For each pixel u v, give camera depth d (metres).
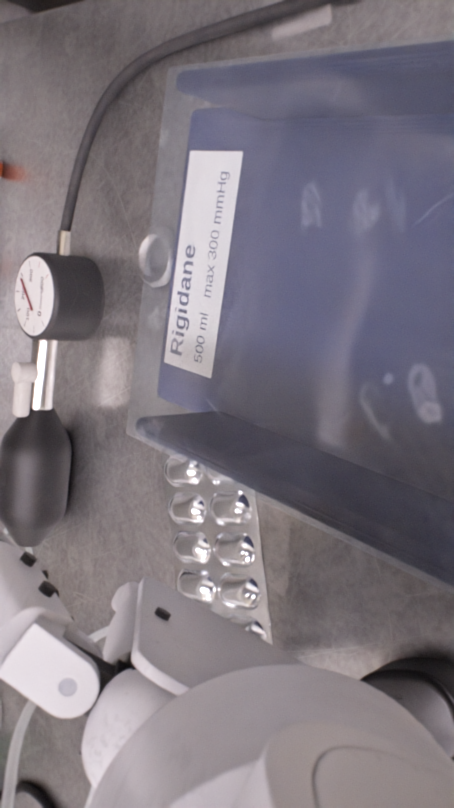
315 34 0.282
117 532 0.400
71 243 0.420
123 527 0.395
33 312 0.394
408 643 0.264
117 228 0.386
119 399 0.392
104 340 0.400
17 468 0.402
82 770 0.440
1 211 0.482
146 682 0.143
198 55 0.332
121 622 0.194
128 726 0.137
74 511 0.432
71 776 0.451
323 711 0.106
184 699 0.122
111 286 0.392
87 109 0.401
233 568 0.331
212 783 0.092
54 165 0.430
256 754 0.094
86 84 0.401
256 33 0.305
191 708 0.116
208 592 0.341
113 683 0.147
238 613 0.330
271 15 0.292
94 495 0.415
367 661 0.278
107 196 0.391
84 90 0.402
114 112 0.382
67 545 0.440
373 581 0.274
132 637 0.173
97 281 0.395
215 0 0.322
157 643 0.156
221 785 0.092
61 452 0.410
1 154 0.478
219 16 0.321
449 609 0.251
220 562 0.335
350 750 0.074
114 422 0.397
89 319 0.395
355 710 0.109
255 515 0.319
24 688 0.147
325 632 0.293
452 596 0.250
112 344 0.394
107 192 0.391
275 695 0.113
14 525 0.411
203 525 0.345
